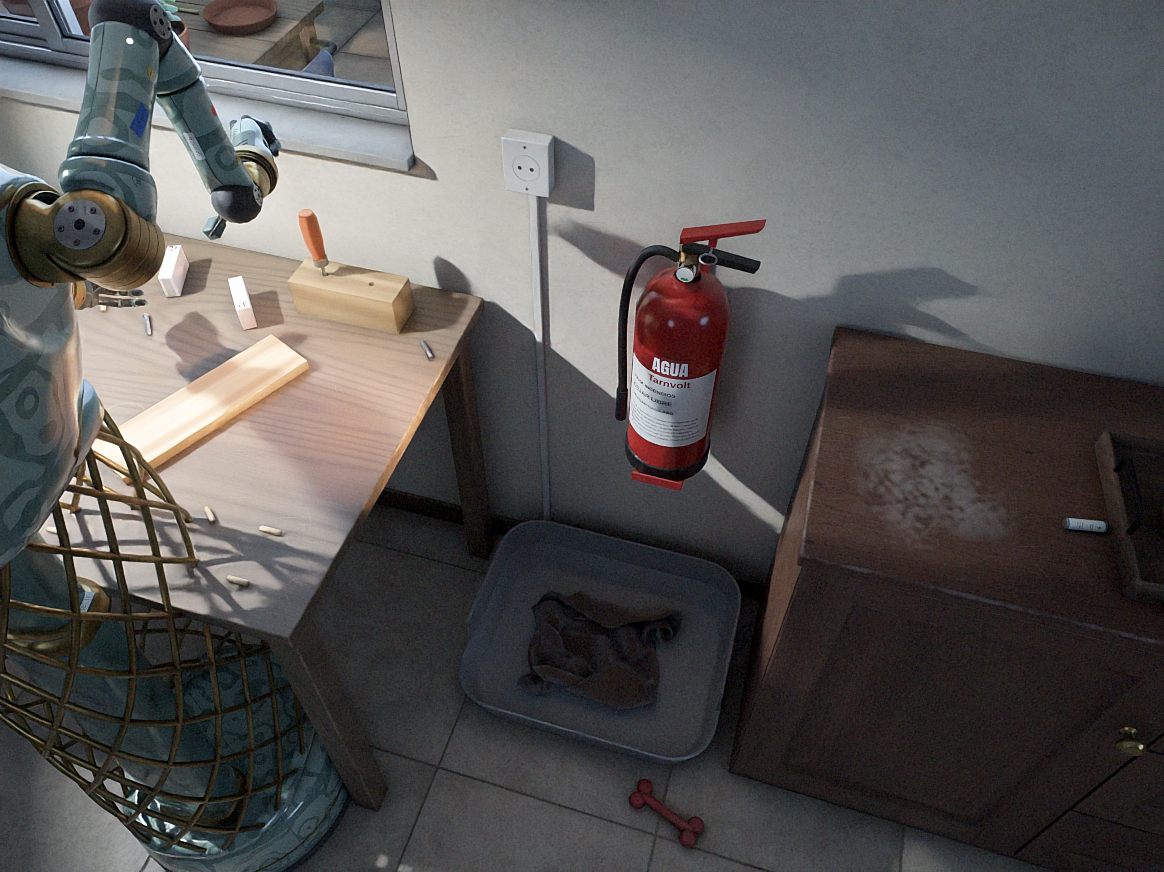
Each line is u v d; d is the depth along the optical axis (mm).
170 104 944
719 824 1703
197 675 1713
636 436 1502
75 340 907
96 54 851
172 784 1384
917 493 1168
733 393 1577
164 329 1507
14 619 1024
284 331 1505
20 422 817
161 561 1108
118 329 1506
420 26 1237
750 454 1682
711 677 1893
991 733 1307
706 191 1294
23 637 1039
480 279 1553
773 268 1358
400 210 1492
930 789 1495
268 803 1552
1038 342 1320
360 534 2144
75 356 909
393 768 1772
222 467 1308
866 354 1343
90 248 798
